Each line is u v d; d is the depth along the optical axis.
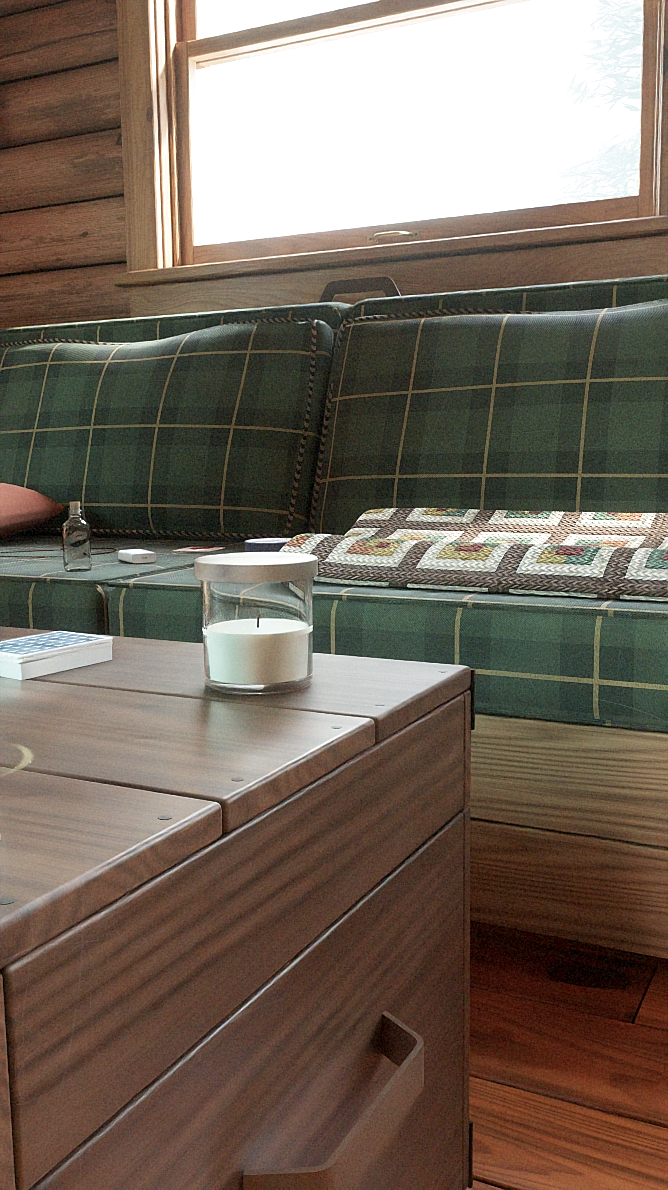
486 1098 1.009
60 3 2.509
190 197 2.446
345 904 0.624
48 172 2.556
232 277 2.348
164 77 2.400
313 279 2.259
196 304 2.397
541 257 2.039
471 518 1.574
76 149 2.517
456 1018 0.812
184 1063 0.481
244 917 0.521
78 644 0.810
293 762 0.561
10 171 2.609
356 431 1.902
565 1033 1.119
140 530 2.080
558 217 2.082
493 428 1.763
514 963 1.271
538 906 1.230
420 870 0.729
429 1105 0.768
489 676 1.203
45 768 0.554
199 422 2.032
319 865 0.591
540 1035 1.115
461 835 0.800
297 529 1.954
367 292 2.208
